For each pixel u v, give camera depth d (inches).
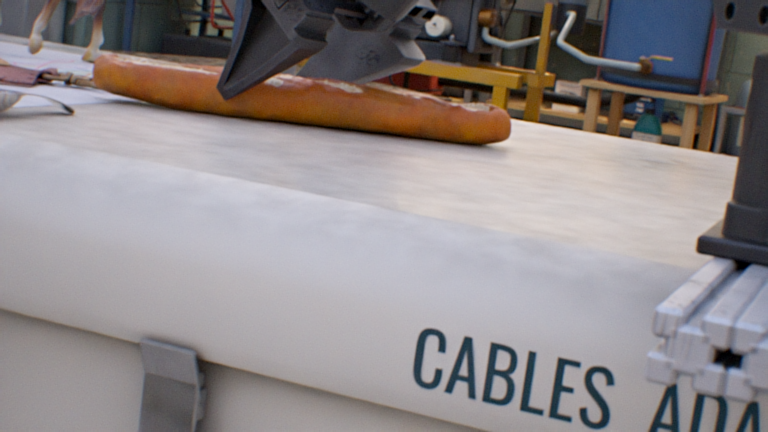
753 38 290.63
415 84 243.31
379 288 22.28
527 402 21.37
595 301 21.28
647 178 33.02
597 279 21.60
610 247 22.99
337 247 22.78
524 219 24.66
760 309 15.27
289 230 23.14
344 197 24.44
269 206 23.81
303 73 35.70
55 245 24.31
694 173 35.39
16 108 30.45
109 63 33.71
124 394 24.90
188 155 26.92
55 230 24.32
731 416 20.25
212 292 23.24
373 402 23.06
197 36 245.08
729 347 15.50
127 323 23.93
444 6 224.08
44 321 25.34
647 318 20.95
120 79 33.61
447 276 22.07
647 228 25.50
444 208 24.69
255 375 23.83
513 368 21.40
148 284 23.69
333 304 22.44
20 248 24.59
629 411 20.81
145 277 23.70
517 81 216.43
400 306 22.06
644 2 208.70
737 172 18.99
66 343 25.22
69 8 231.22
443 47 220.90
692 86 210.62
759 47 290.37
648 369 14.84
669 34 208.24
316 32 31.62
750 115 18.72
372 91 34.34
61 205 24.51
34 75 35.31
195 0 253.41
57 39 229.56
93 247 24.02
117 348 24.82
